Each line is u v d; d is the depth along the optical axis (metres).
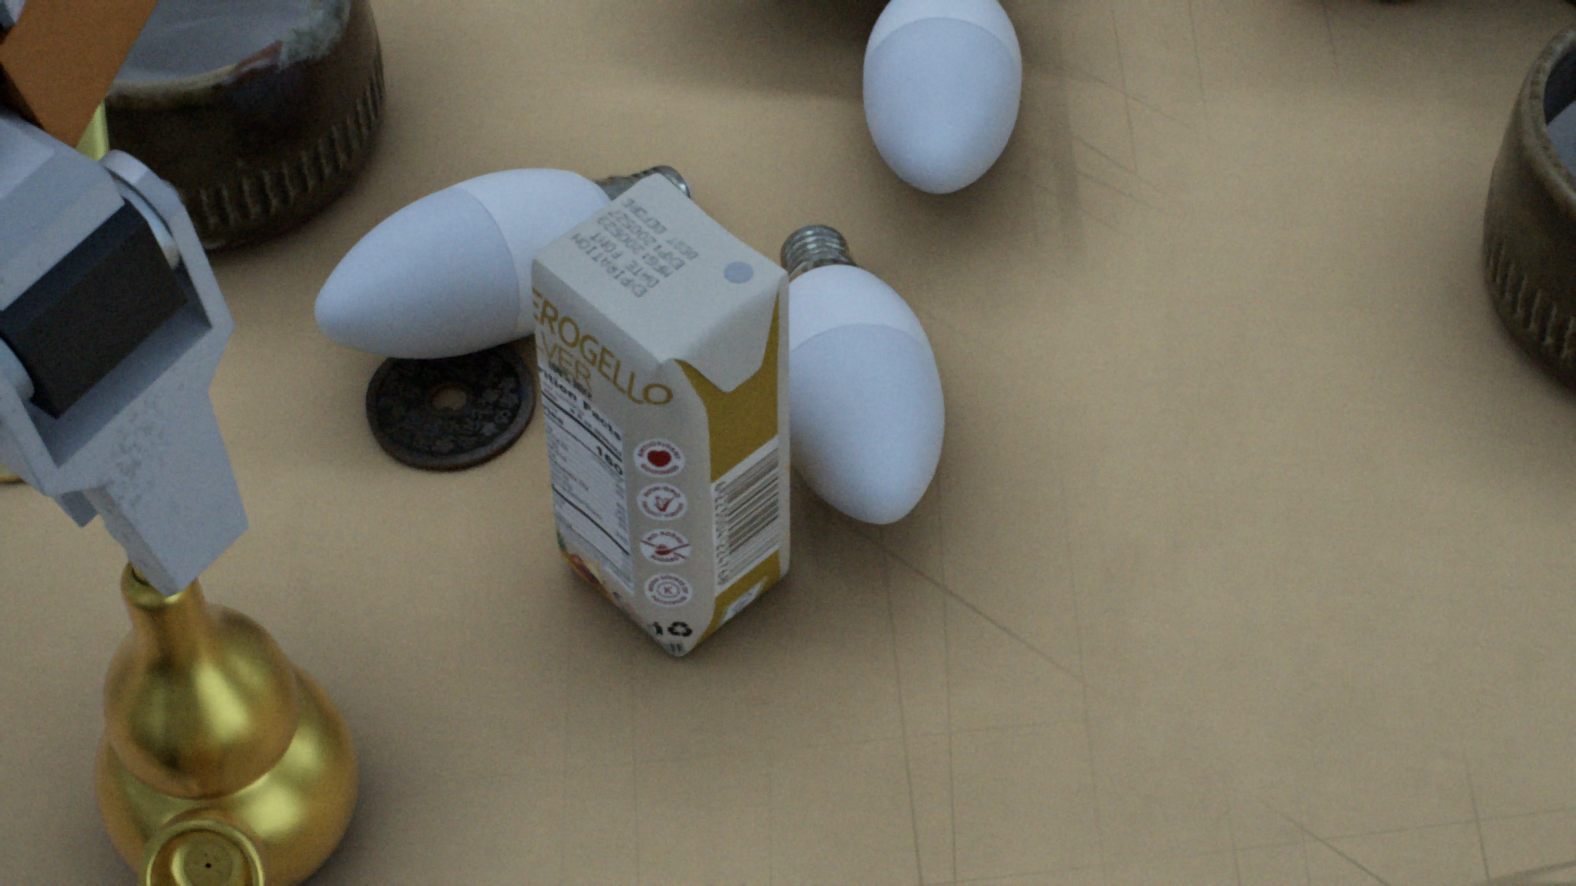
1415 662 0.622
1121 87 0.732
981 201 0.709
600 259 0.564
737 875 0.594
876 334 0.630
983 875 0.593
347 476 0.661
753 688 0.622
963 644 0.628
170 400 0.474
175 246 0.458
